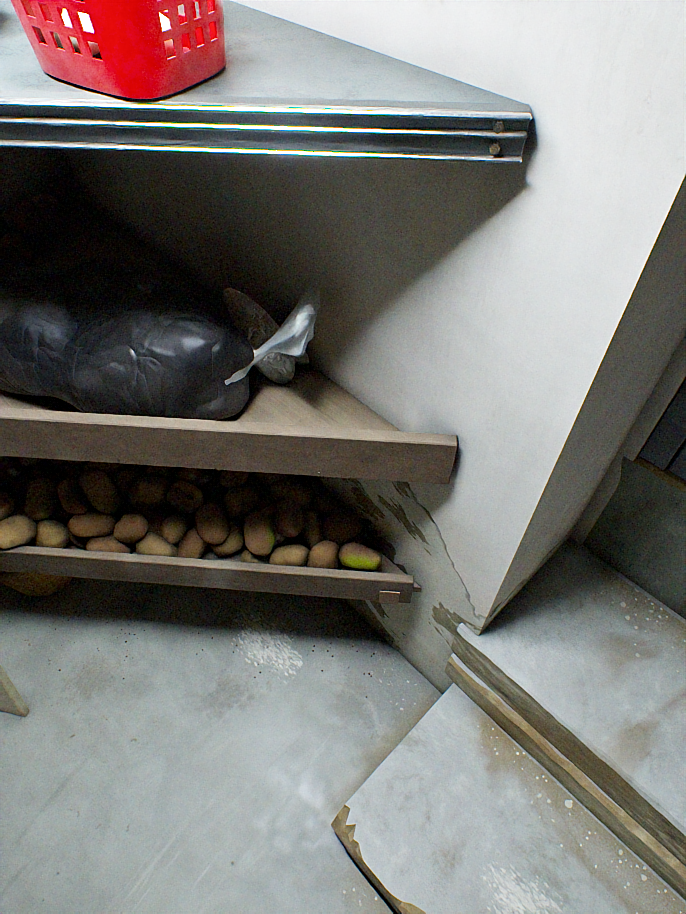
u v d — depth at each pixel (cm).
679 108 41.2
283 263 89.8
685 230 52.1
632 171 45.8
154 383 82.4
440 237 63.9
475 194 57.5
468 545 97.1
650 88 41.8
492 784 119.0
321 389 97.9
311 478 131.3
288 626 160.6
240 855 128.6
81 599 165.9
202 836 130.9
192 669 153.6
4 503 117.9
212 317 83.8
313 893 124.4
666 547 108.8
